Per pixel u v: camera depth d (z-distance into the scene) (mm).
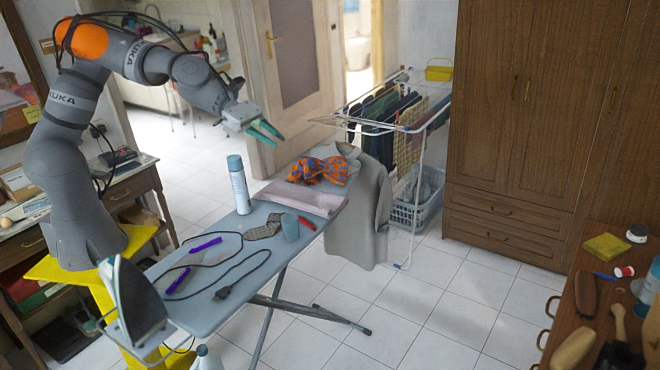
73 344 2313
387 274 2603
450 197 2632
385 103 2534
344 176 1818
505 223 2495
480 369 2022
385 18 4687
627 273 1303
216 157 4115
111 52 1306
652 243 1432
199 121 4931
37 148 1352
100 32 1299
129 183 2274
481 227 2607
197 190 3612
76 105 1360
